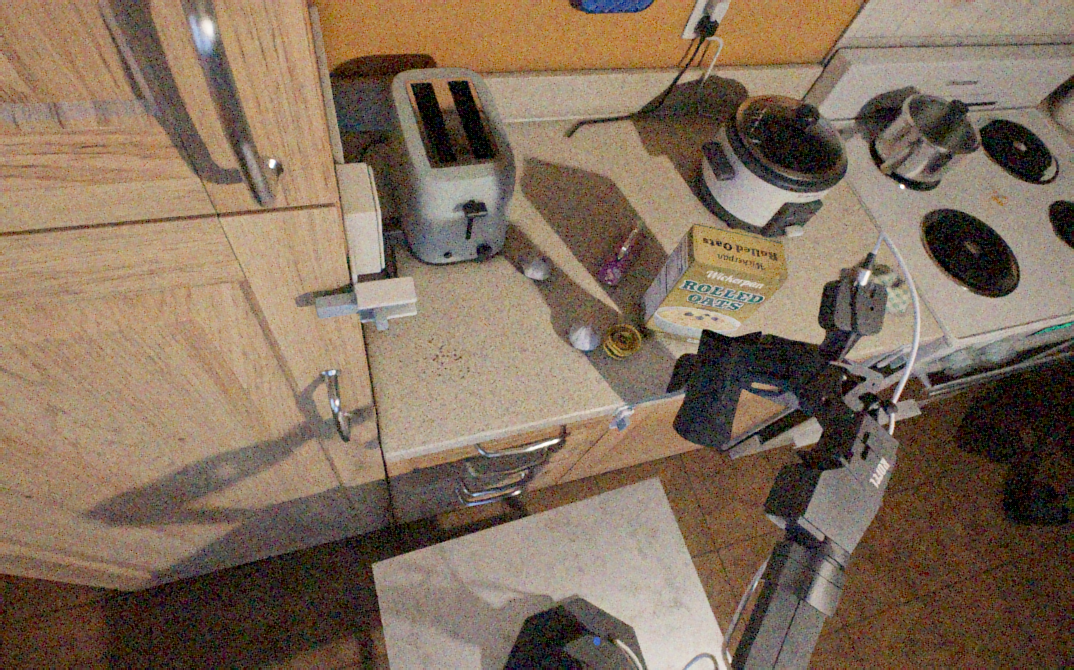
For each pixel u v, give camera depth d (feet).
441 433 2.637
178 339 1.480
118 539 2.962
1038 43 4.547
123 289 1.244
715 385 2.323
